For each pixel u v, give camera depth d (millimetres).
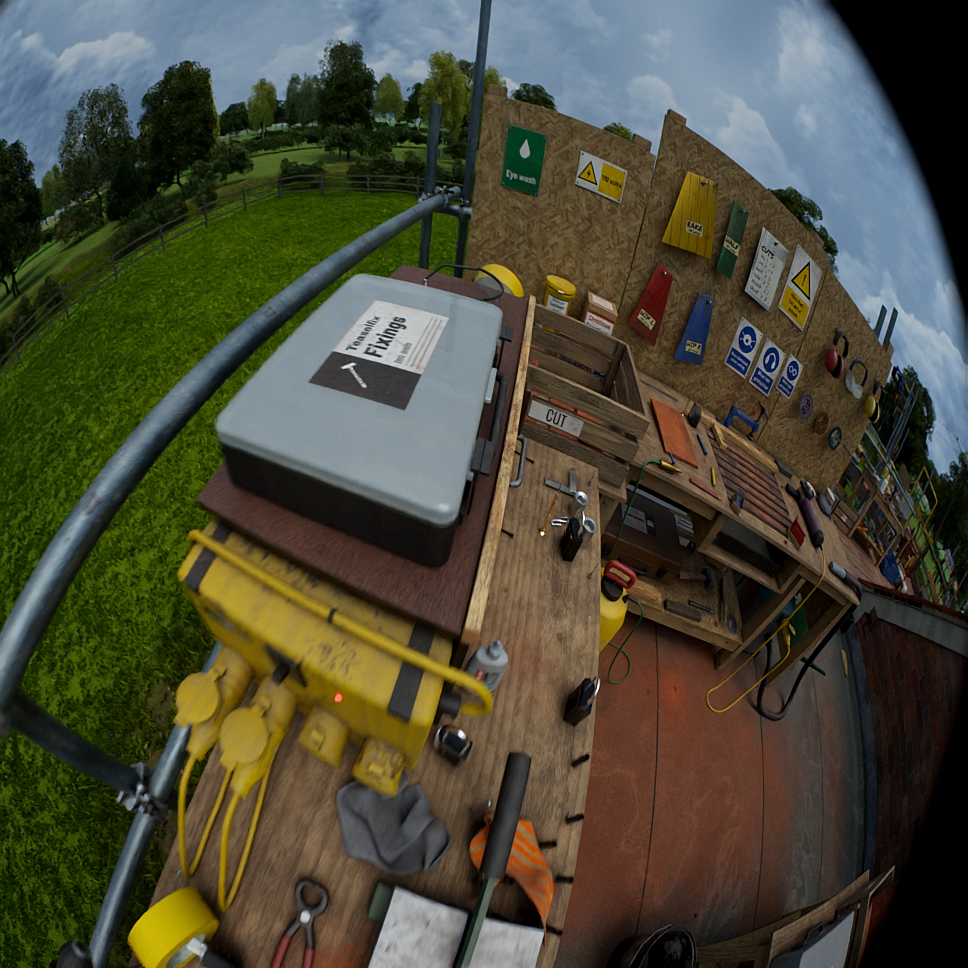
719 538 1070
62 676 3029
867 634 1090
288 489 325
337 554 325
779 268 776
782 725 1176
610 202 1061
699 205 858
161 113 21104
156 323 8464
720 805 1024
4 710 174
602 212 1099
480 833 426
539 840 426
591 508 809
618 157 943
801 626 1327
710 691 1361
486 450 321
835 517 2286
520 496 810
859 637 1195
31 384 6903
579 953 786
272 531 332
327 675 296
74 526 290
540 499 810
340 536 336
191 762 335
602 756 1239
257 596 325
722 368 1181
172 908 242
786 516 974
